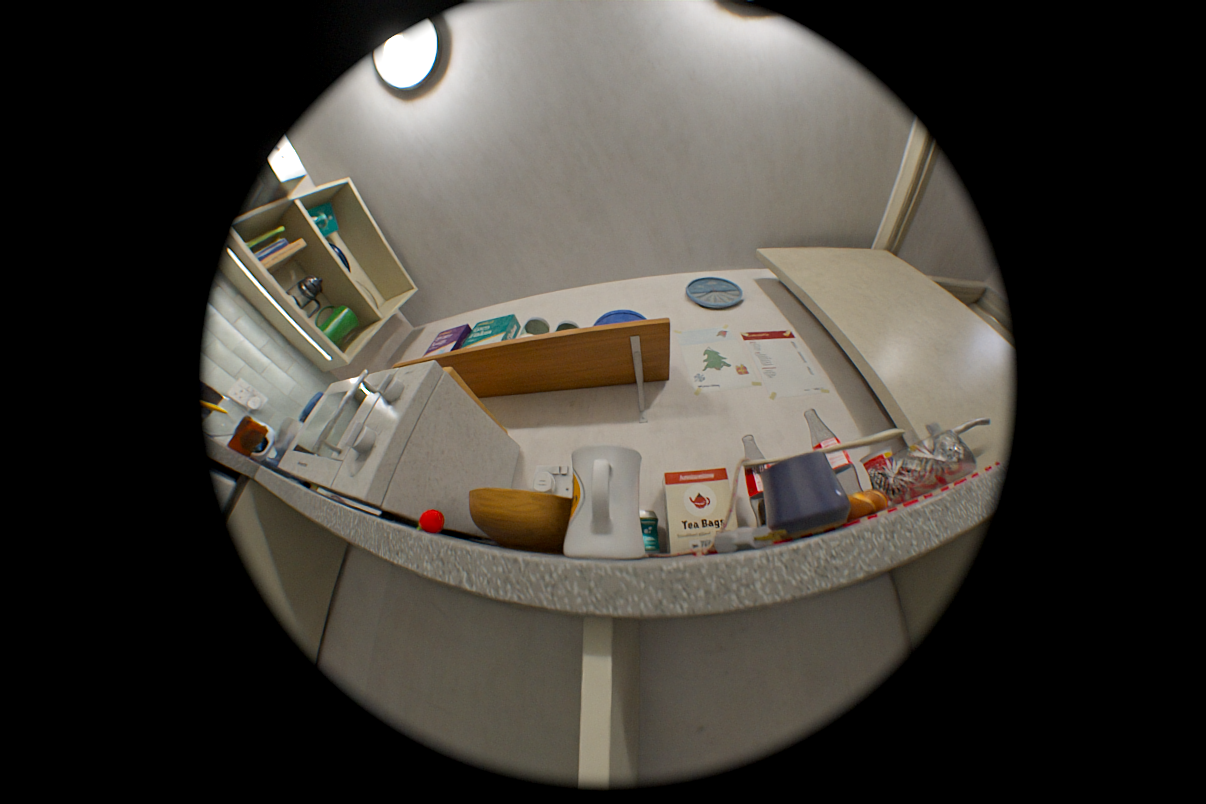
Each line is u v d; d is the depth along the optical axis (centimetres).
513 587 13.4
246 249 30.3
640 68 47.7
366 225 79.2
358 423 25.3
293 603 25.0
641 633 32.7
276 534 28.1
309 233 53.5
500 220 93.0
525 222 94.6
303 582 29.9
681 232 97.3
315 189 48.2
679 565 13.1
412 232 91.5
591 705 9.2
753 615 30.5
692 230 96.1
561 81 51.3
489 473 48.3
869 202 68.1
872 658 17.5
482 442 47.6
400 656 29.1
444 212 86.7
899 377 37.8
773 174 71.4
